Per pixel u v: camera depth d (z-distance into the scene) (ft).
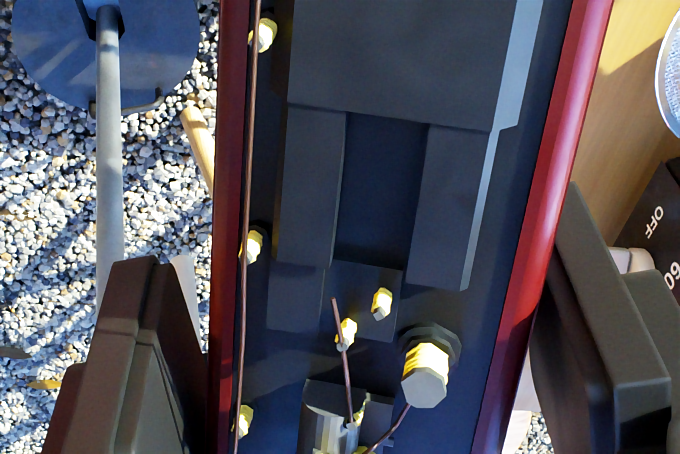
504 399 0.364
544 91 0.297
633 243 1.595
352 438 0.364
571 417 0.349
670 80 1.333
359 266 0.335
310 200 0.318
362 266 0.335
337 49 0.289
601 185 1.673
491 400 0.357
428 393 0.334
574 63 0.294
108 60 3.545
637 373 0.300
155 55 3.828
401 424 0.374
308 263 0.330
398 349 0.352
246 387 0.380
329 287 0.342
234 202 0.337
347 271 0.337
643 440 0.308
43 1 3.617
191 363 0.428
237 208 0.338
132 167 4.389
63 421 0.382
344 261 0.335
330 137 0.305
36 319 4.957
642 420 0.304
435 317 0.346
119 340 0.371
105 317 0.386
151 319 0.385
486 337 0.346
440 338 0.345
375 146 0.314
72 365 0.413
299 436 0.370
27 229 4.548
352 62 0.291
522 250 0.324
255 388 0.379
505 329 0.341
